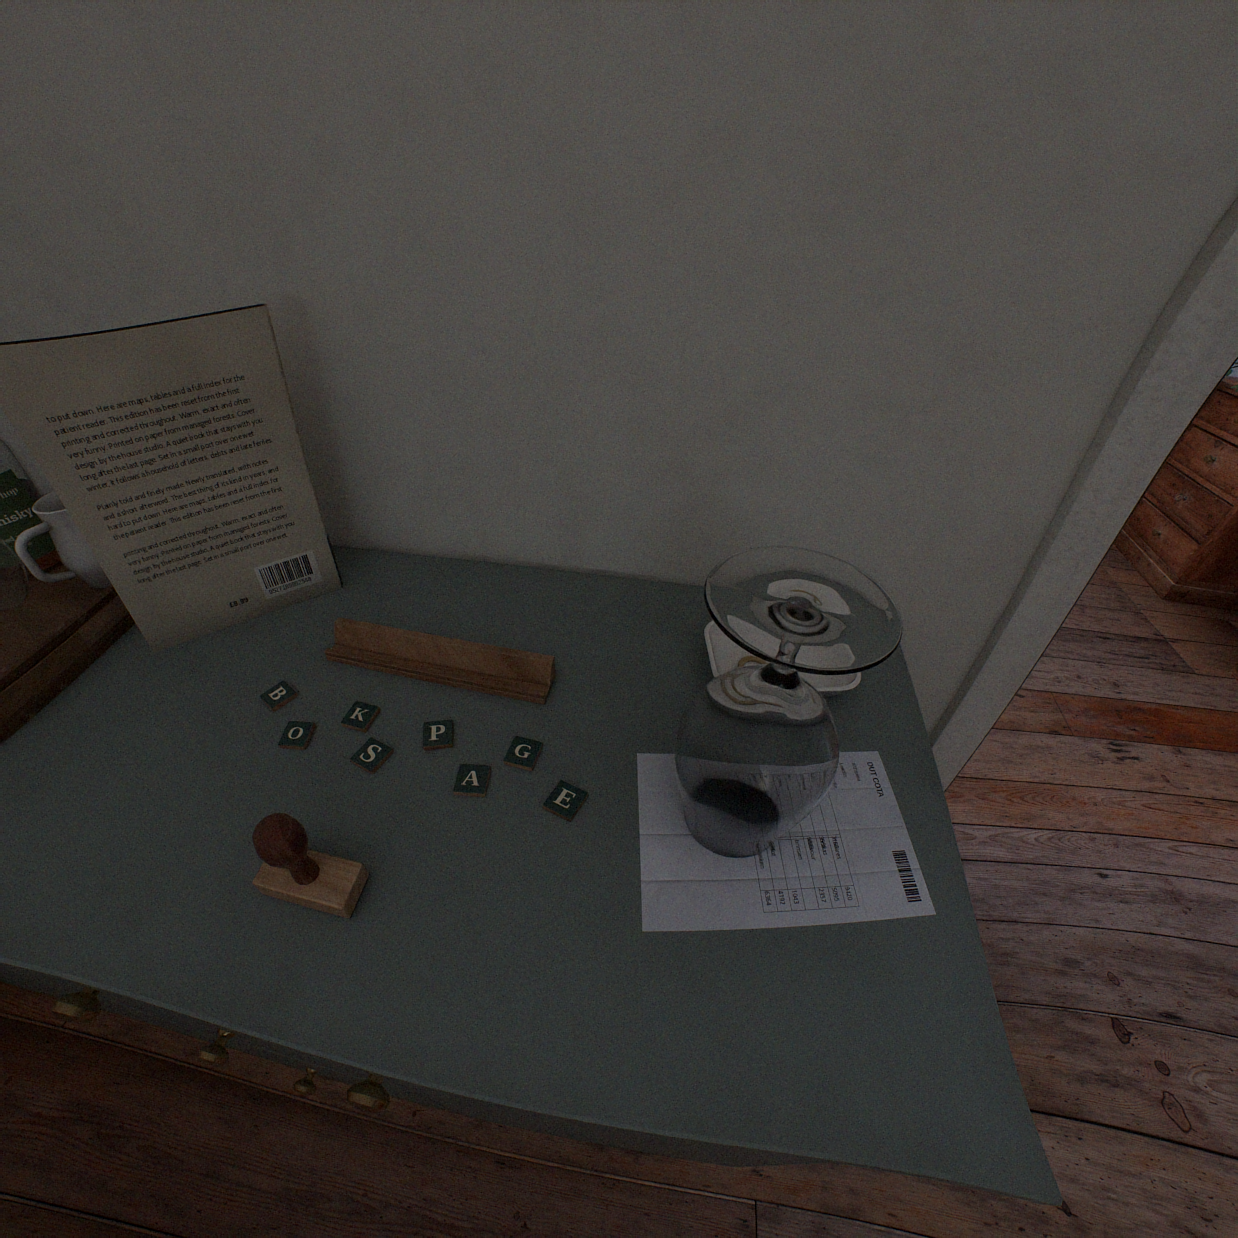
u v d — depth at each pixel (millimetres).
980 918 1018
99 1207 673
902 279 362
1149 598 1913
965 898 308
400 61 321
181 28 325
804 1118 225
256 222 397
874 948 288
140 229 410
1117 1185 710
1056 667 1603
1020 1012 877
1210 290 314
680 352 425
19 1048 797
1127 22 263
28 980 580
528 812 358
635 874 327
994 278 348
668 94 315
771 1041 253
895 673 462
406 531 577
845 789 373
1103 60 272
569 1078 239
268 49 325
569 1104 230
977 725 614
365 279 419
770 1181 710
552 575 556
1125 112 282
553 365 447
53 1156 708
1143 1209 695
